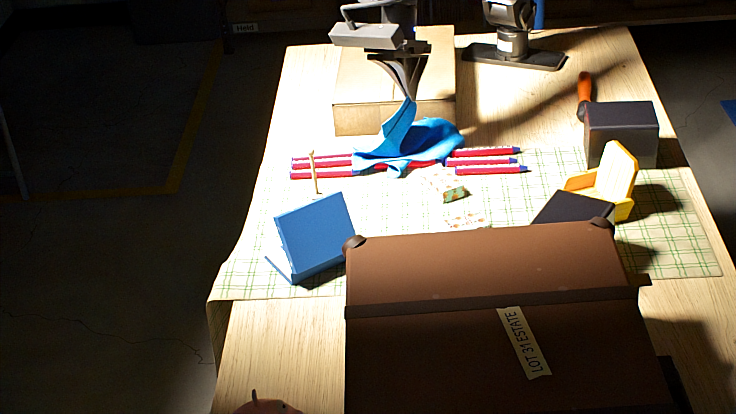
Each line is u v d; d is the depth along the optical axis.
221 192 3.360
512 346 1.132
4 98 4.070
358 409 1.071
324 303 1.461
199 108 3.865
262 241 1.599
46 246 3.181
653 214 1.575
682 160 1.697
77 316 2.879
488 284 1.226
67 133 3.785
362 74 1.903
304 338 1.402
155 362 2.692
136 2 4.271
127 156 3.607
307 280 1.507
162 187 3.415
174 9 4.286
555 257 1.259
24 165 3.613
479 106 1.906
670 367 1.135
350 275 1.262
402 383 1.098
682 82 3.730
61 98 4.030
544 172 1.699
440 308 1.195
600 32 2.128
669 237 1.523
